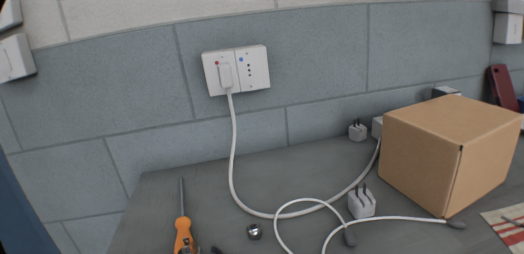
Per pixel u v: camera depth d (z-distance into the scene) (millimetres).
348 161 510
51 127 478
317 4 491
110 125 503
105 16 426
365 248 318
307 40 515
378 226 348
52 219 558
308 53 525
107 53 451
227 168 535
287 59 522
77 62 445
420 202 369
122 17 433
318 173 484
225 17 469
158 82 490
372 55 554
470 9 555
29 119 462
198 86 509
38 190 523
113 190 560
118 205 577
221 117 543
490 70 616
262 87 488
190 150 559
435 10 540
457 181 310
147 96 496
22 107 450
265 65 473
